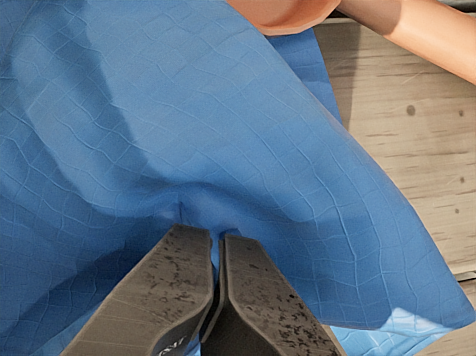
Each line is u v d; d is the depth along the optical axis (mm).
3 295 180
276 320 144
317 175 150
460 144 261
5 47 204
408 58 262
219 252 157
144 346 128
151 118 151
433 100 262
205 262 151
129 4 165
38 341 188
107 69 159
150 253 147
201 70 154
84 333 126
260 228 169
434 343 240
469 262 252
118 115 154
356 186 152
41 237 167
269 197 154
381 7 234
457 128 263
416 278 157
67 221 160
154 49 158
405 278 156
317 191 152
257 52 157
